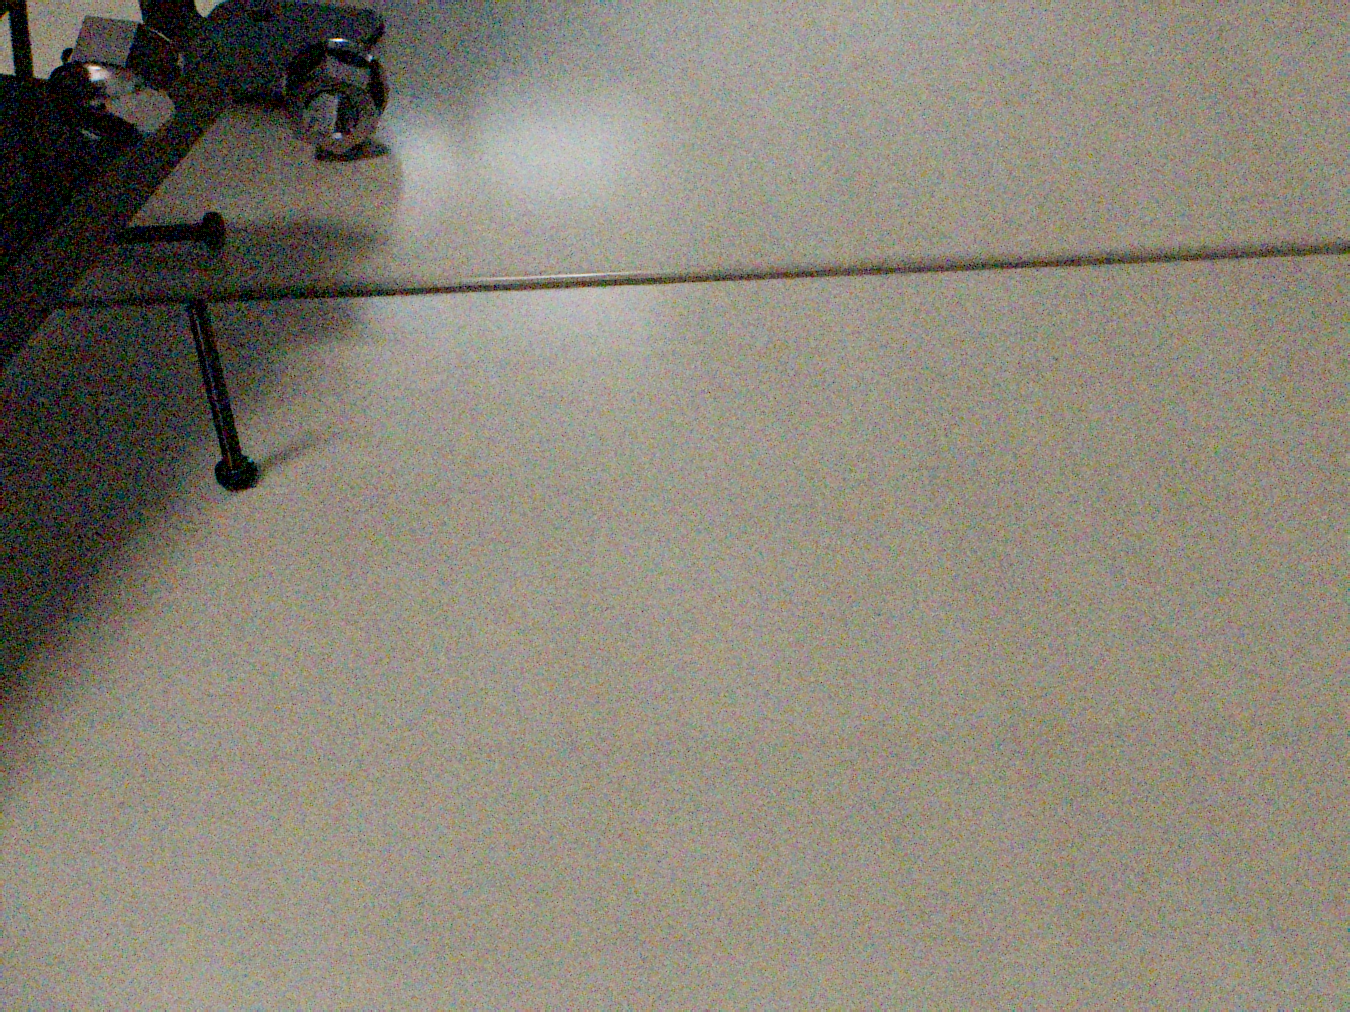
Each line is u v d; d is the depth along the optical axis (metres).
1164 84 0.695
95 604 0.587
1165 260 0.645
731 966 0.499
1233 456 0.588
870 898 0.507
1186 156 0.671
